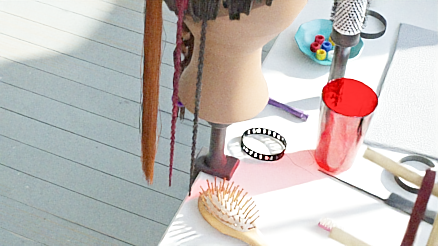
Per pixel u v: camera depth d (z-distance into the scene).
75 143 2.437
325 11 1.673
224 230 1.305
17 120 2.479
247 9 1.095
